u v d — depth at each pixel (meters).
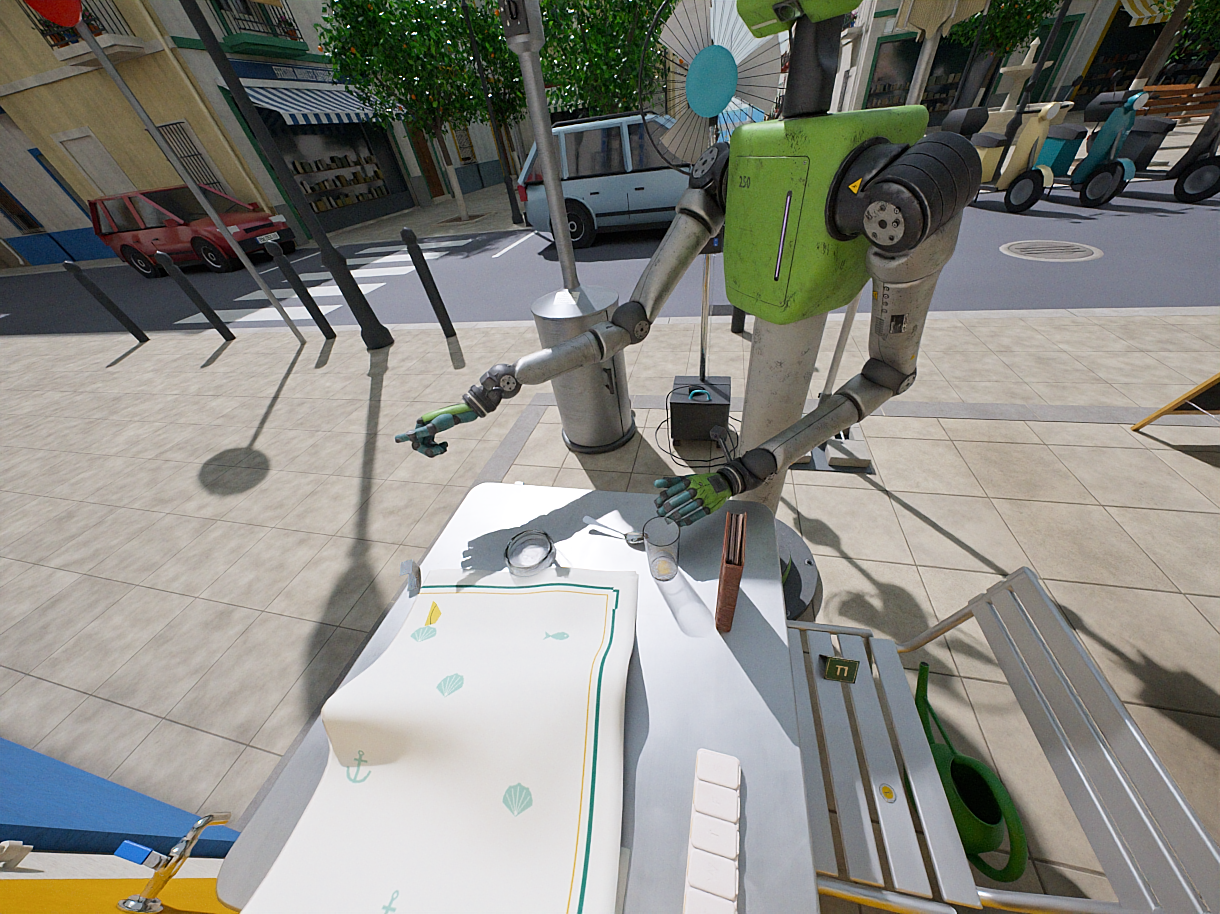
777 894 0.391
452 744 0.476
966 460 1.792
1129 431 1.819
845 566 1.454
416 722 0.486
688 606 0.634
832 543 1.535
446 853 0.431
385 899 0.405
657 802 0.455
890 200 0.472
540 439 2.274
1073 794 0.482
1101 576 1.322
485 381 0.668
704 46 1.104
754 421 0.964
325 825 0.466
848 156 0.515
